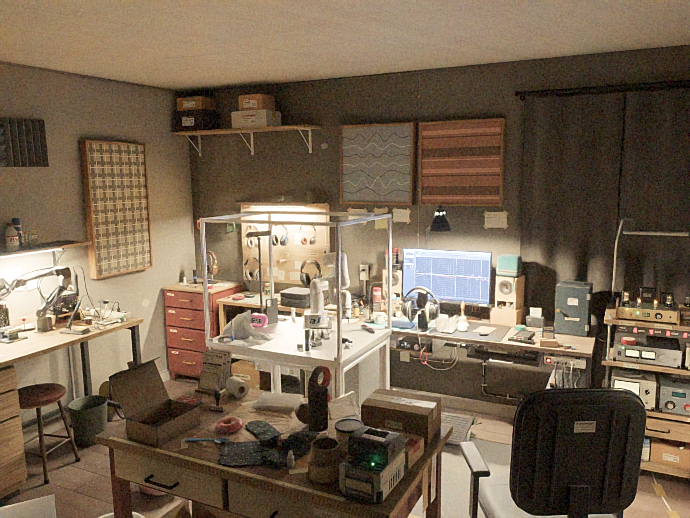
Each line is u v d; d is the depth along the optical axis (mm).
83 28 2776
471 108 3931
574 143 3614
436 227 3476
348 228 4479
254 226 4763
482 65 3859
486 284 3787
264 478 1703
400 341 3708
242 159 4826
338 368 3003
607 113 3520
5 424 3048
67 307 3715
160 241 4811
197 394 2359
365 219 3163
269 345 3277
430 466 1960
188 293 4727
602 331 3765
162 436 1921
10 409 3069
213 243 5092
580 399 1861
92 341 4252
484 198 3923
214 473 1768
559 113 3655
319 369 1970
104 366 4363
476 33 2990
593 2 2460
